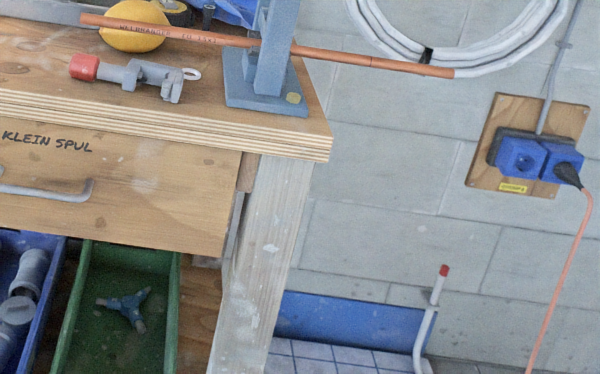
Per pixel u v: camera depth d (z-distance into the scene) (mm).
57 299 1260
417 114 1352
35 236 1328
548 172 1293
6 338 1076
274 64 756
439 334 1544
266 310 835
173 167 755
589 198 1197
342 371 1456
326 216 1443
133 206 775
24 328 1133
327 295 1516
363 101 1346
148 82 773
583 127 1334
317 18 1288
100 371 1105
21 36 860
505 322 1527
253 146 729
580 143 1364
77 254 1362
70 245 1365
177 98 738
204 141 729
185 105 741
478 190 1409
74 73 750
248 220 789
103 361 1125
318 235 1460
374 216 1439
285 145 728
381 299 1515
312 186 1417
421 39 1297
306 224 1451
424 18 1282
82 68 747
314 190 1421
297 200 778
